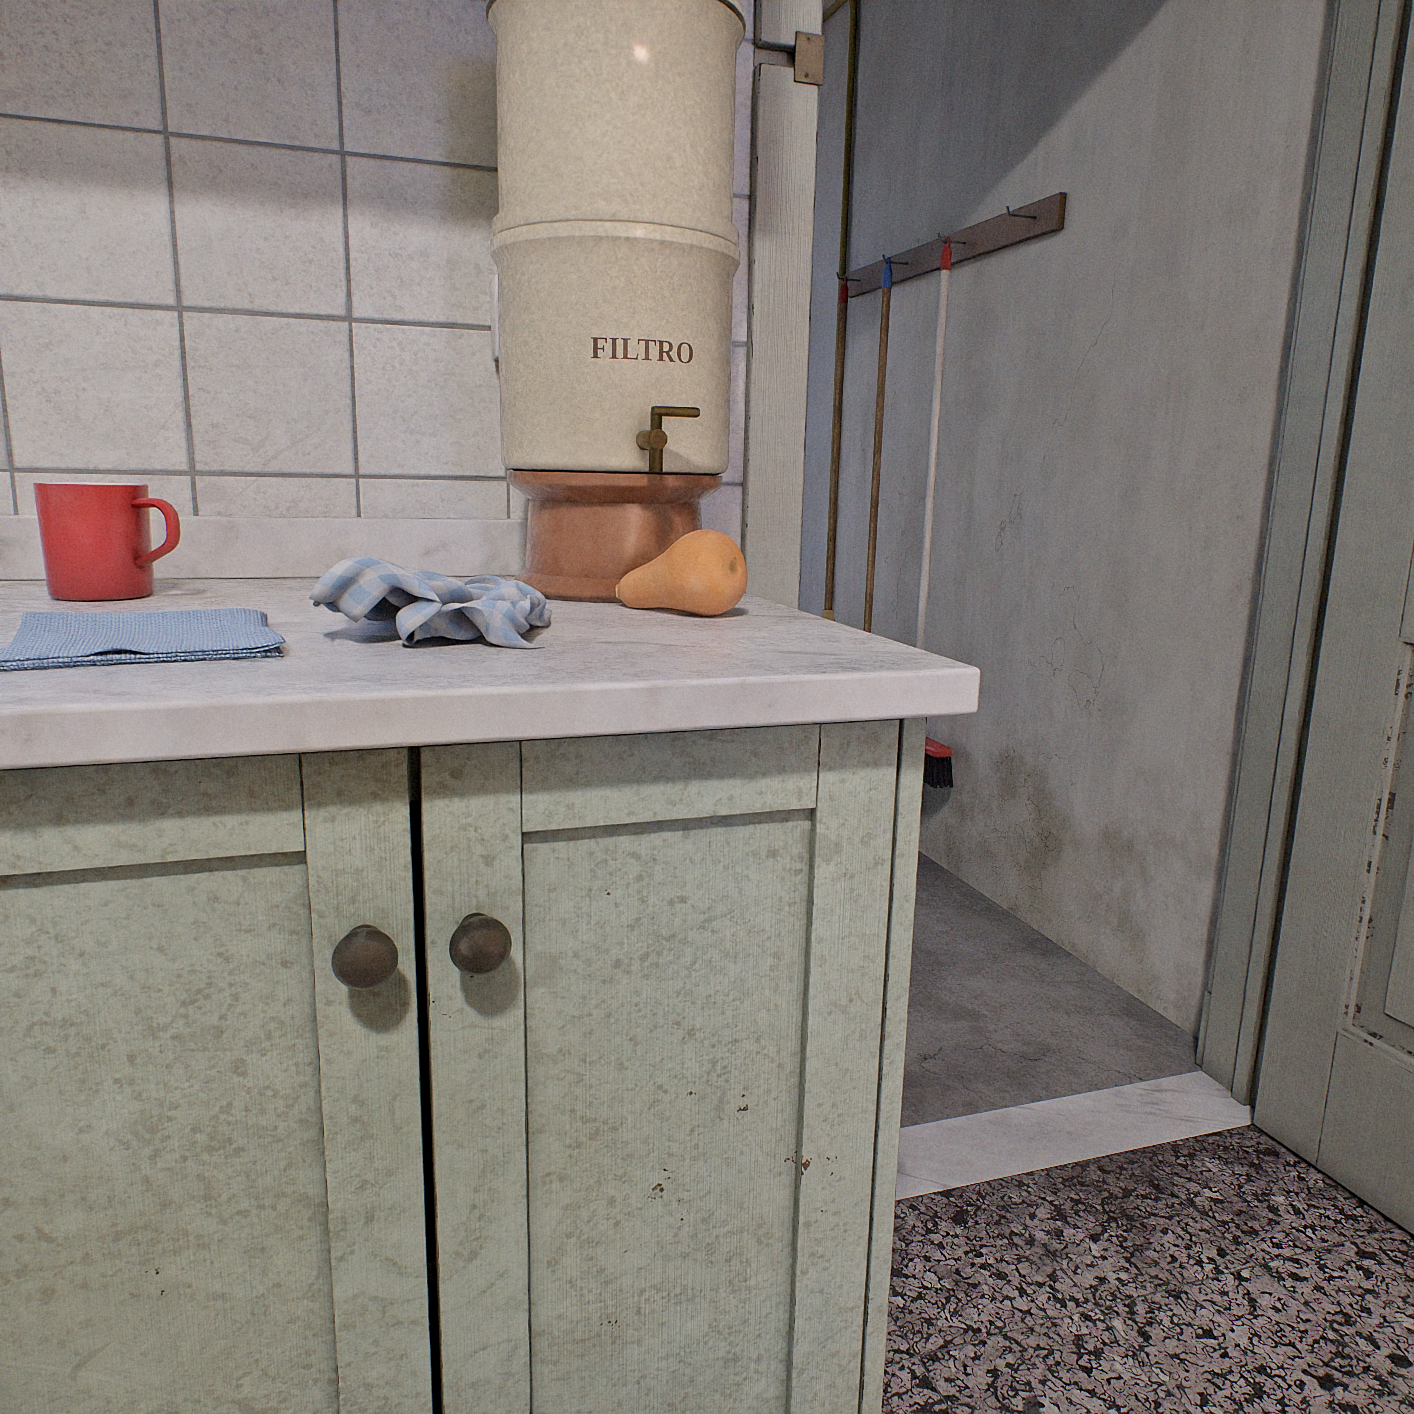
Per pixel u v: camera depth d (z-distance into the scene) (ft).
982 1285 4.425
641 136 2.784
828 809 2.213
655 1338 2.380
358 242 3.426
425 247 3.491
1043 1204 4.929
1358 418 4.772
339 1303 2.093
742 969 2.257
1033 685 7.826
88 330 3.243
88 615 2.292
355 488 3.576
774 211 3.767
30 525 3.243
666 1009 2.219
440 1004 2.033
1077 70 7.059
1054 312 7.401
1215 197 6.004
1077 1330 4.202
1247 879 5.693
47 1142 1.882
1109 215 6.831
